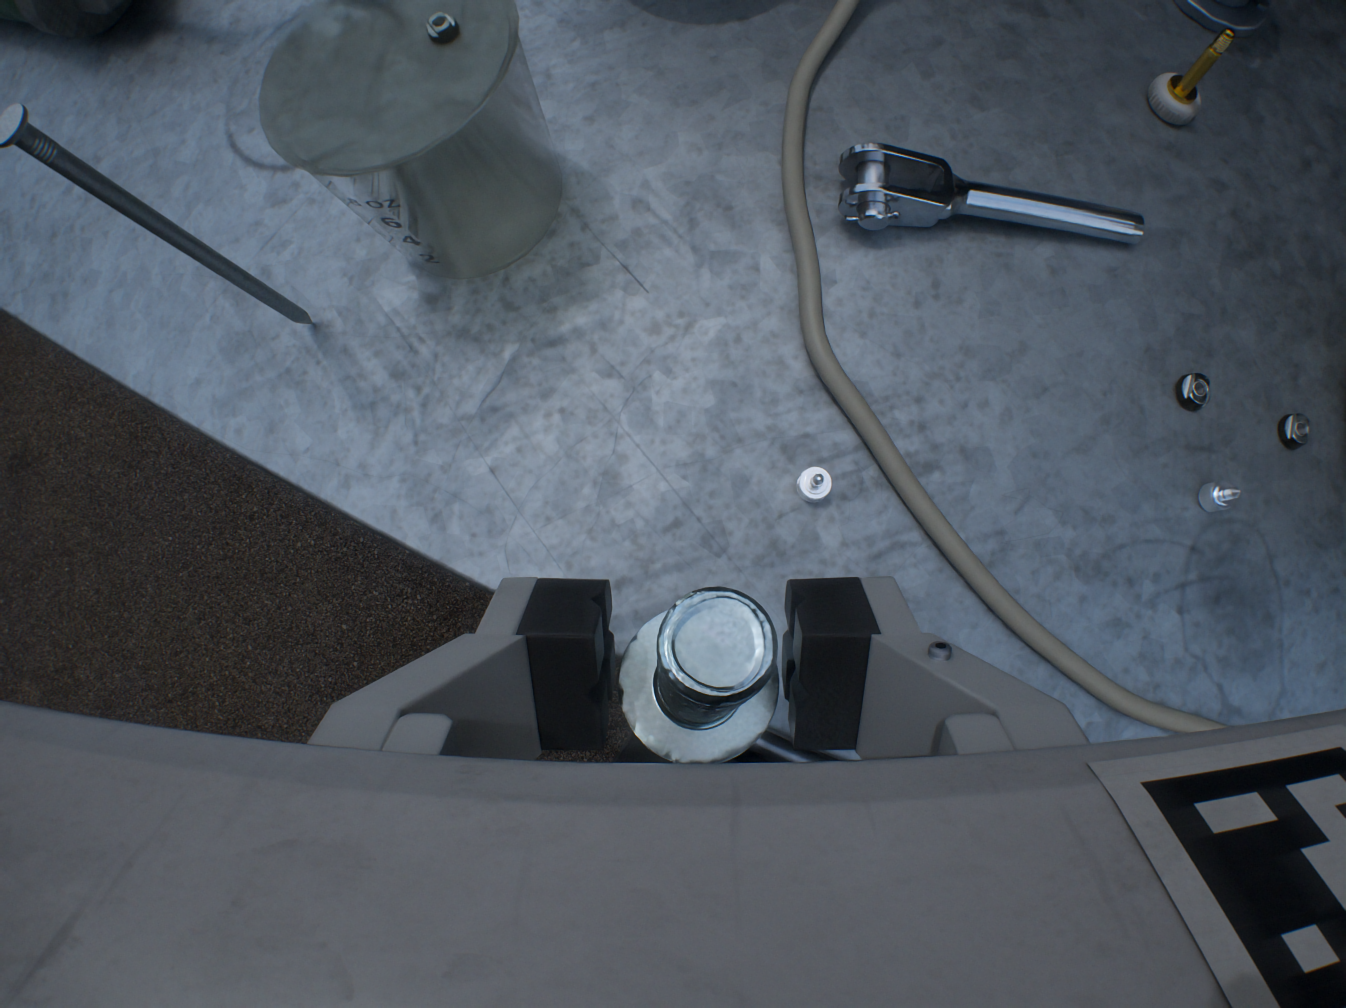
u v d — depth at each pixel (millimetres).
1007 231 260
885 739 87
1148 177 260
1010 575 246
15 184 294
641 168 270
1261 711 234
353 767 52
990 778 51
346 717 69
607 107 274
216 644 1197
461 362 265
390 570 1195
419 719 69
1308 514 241
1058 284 257
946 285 259
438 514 259
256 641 1193
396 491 261
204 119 287
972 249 260
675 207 268
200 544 1220
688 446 257
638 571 253
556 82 277
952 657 80
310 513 1214
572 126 274
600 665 92
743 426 257
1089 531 246
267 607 1199
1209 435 247
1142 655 240
